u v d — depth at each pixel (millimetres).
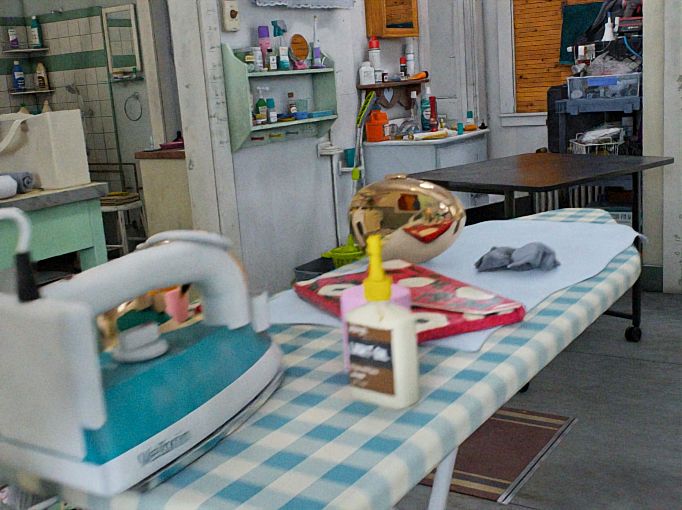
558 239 1242
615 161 3200
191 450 600
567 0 5493
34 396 544
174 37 3579
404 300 730
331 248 4402
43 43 5824
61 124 2220
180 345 637
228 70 3593
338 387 722
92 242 2309
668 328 3555
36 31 5755
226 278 674
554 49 5606
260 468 582
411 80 4817
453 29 5866
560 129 4524
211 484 564
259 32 3747
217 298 679
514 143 5896
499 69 5820
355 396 691
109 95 5582
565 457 2474
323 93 4160
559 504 2216
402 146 4422
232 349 669
